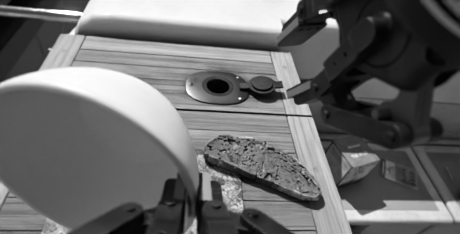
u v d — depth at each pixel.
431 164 0.946
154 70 0.555
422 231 0.938
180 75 0.555
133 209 0.133
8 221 0.339
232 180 0.412
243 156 0.426
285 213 0.391
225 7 0.677
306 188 0.404
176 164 0.142
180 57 0.593
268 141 0.473
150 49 0.598
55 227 0.339
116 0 0.635
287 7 0.719
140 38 0.627
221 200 0.161
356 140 0.813
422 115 0.125
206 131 0.470
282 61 0.630
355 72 0.158
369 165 0.779
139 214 0.132
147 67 0.559
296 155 0.462
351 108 0.171
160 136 0.136
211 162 0.420
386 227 0.880
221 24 0.626
